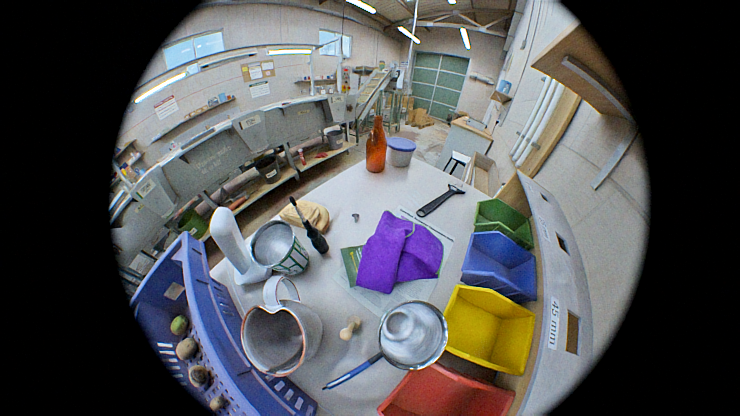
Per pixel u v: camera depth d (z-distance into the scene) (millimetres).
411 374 91
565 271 63
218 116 1471
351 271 212
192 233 571
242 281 152
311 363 108
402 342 140
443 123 5414
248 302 147
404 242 225
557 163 212
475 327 152
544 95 234
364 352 134
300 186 1648
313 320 112
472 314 170
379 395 83
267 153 1788
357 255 226
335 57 2825
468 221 329
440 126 4783
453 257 257
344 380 93
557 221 120
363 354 131
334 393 78
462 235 297
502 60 2373
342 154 2296
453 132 1515
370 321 170
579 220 107
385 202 352
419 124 3890
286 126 1175
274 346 88
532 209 134
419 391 84
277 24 1052
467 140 1458
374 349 138
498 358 91
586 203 96
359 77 4025
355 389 88
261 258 153
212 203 795
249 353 52
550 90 180
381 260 208
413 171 467
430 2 1358
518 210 266
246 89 1681
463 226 316
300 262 188
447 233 298
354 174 425
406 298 199
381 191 380
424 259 214
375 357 125
